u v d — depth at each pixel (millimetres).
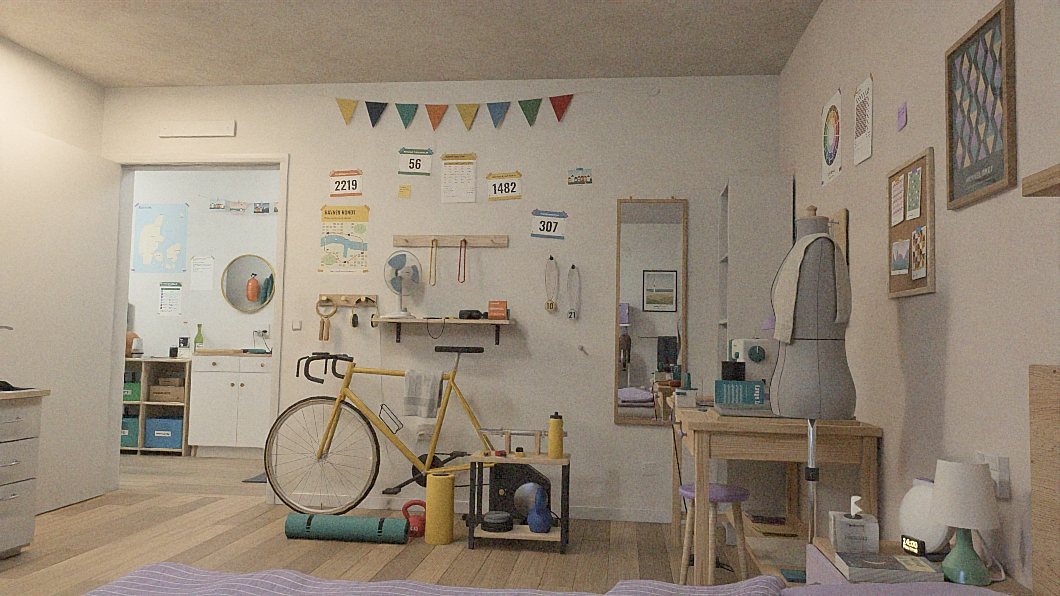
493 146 4669
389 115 4760
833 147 3310
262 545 3748
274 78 4748
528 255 4602
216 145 4883
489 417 4568
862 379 2872
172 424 6480
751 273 4022
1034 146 1692
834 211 3283
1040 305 1659
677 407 3315
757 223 4034
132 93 4975
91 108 4877
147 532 3947
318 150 4800
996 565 1836
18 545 3458
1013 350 1770
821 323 2280
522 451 3842
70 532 3914
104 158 4778
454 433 4587
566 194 4598
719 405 2920
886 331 2619
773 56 4216
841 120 3197
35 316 4209
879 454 2672
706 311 4458
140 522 4154
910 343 2401
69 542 3727
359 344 4691
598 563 3563
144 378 6515
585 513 4455
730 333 4015
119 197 4934
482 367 4592
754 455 2711
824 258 2251
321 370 4709
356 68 4542
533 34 3985
